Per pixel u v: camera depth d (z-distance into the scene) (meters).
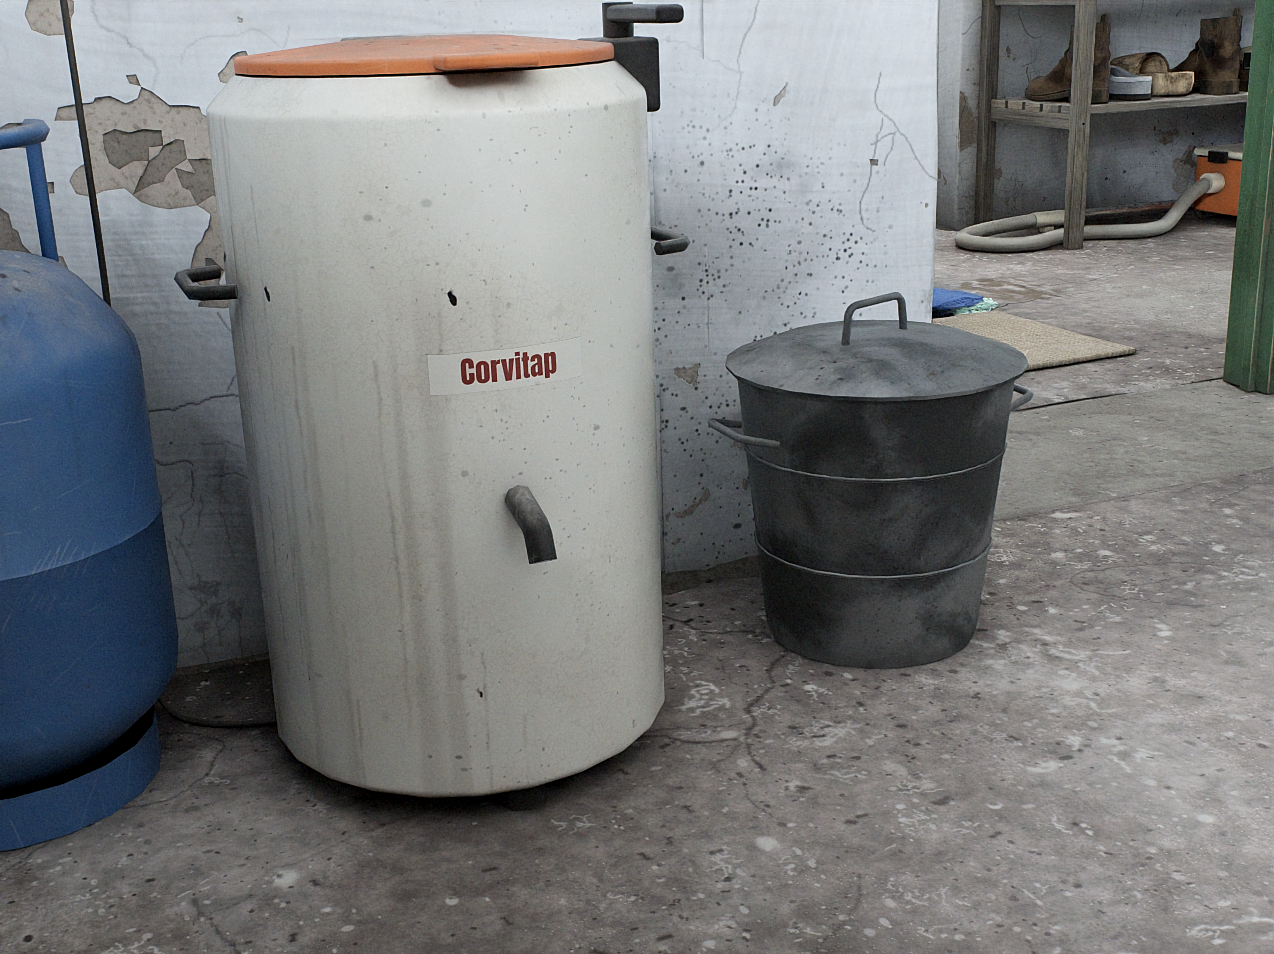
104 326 1.202
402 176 1.070
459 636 1.178
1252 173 2.350
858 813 1.231
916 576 1.445
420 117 1.058
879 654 1.480
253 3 1.390
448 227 1.083
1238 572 1.695
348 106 1.065
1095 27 3.614
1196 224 3.997
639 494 1.247
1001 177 4.038
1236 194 3.905
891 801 1.247
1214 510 1.892
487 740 1.208
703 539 1.728
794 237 1.667
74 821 1.242
